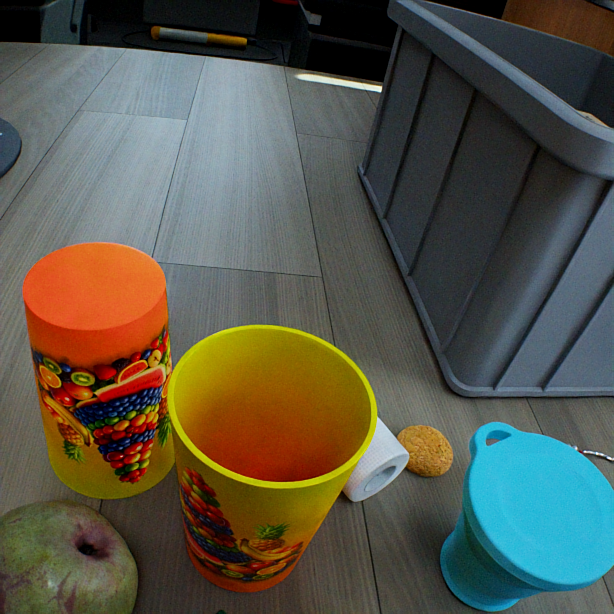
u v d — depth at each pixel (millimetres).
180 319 406
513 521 227
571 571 209
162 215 513
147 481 289
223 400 248
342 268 497
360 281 486
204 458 175
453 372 390
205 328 404
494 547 216
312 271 485
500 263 334
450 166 408
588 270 318
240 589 254
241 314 423
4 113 643
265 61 1540
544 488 244
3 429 302
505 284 330
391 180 541
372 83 1010
